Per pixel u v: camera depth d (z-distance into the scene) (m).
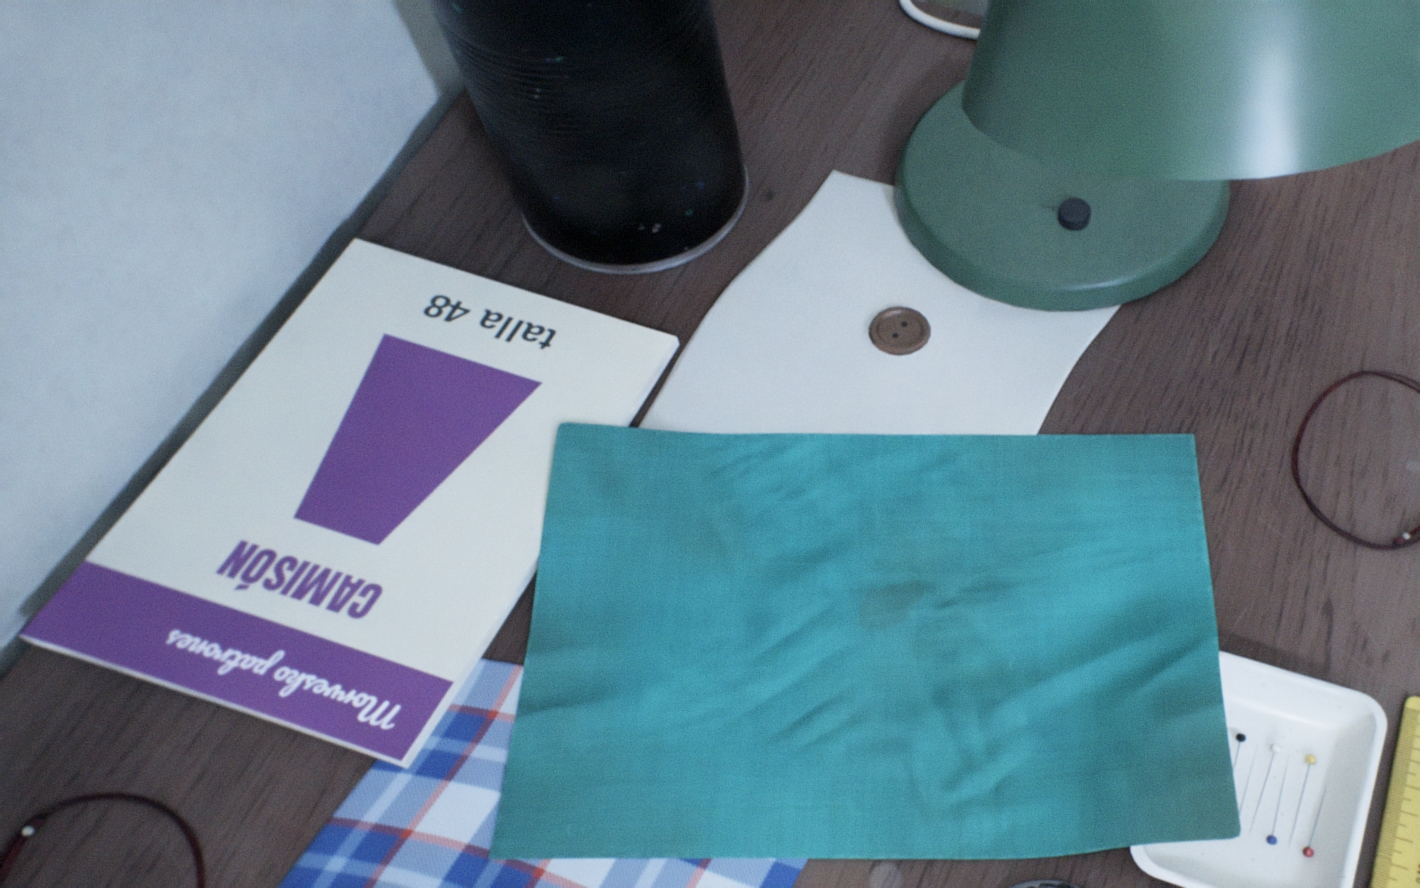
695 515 0.574
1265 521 0.571
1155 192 0.630
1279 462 0.584
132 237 0.560
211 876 0.510
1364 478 0.580
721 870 0.505
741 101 0.688
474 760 0.527
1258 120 0.332
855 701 0.534
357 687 0.535
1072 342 0.615
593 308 0.629
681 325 0.624
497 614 0.549
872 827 0.510
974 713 0.531
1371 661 0.541
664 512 0.574
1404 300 0.623
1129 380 0.606
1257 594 0.555
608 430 0.587
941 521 0.571
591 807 0.516
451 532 0.567
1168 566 0.559
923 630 0.548
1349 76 0.333
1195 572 0.556
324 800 0.522
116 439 0.583
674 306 0.629
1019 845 0.505
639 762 0.524
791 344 0.617
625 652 0.546
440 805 0.519
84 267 0.544
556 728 0.530
